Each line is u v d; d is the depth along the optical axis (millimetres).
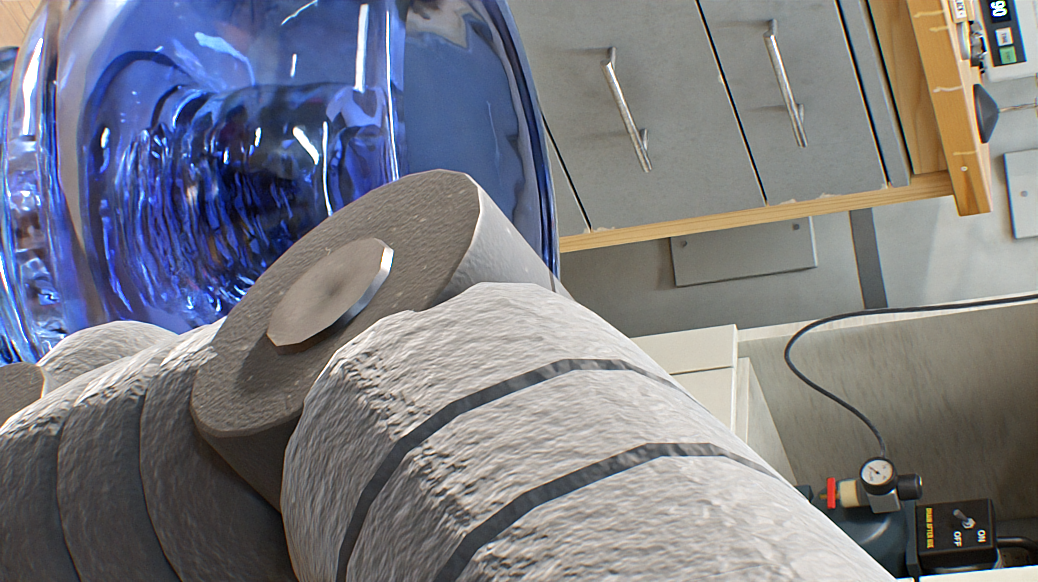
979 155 2431
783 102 2405
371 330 128
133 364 150
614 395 112
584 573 96
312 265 142
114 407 146
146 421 143
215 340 143
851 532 2564
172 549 141
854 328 2627
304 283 140
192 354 144
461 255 130
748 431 2620
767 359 2687
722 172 2498
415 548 108
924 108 2428
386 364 123
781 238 2849
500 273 132
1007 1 2485
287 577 139
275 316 139
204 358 142
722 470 103
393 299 131
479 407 114
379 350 125
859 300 2850
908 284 2827
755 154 2471
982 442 2778
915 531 2606
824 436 2797
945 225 2798
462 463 110
